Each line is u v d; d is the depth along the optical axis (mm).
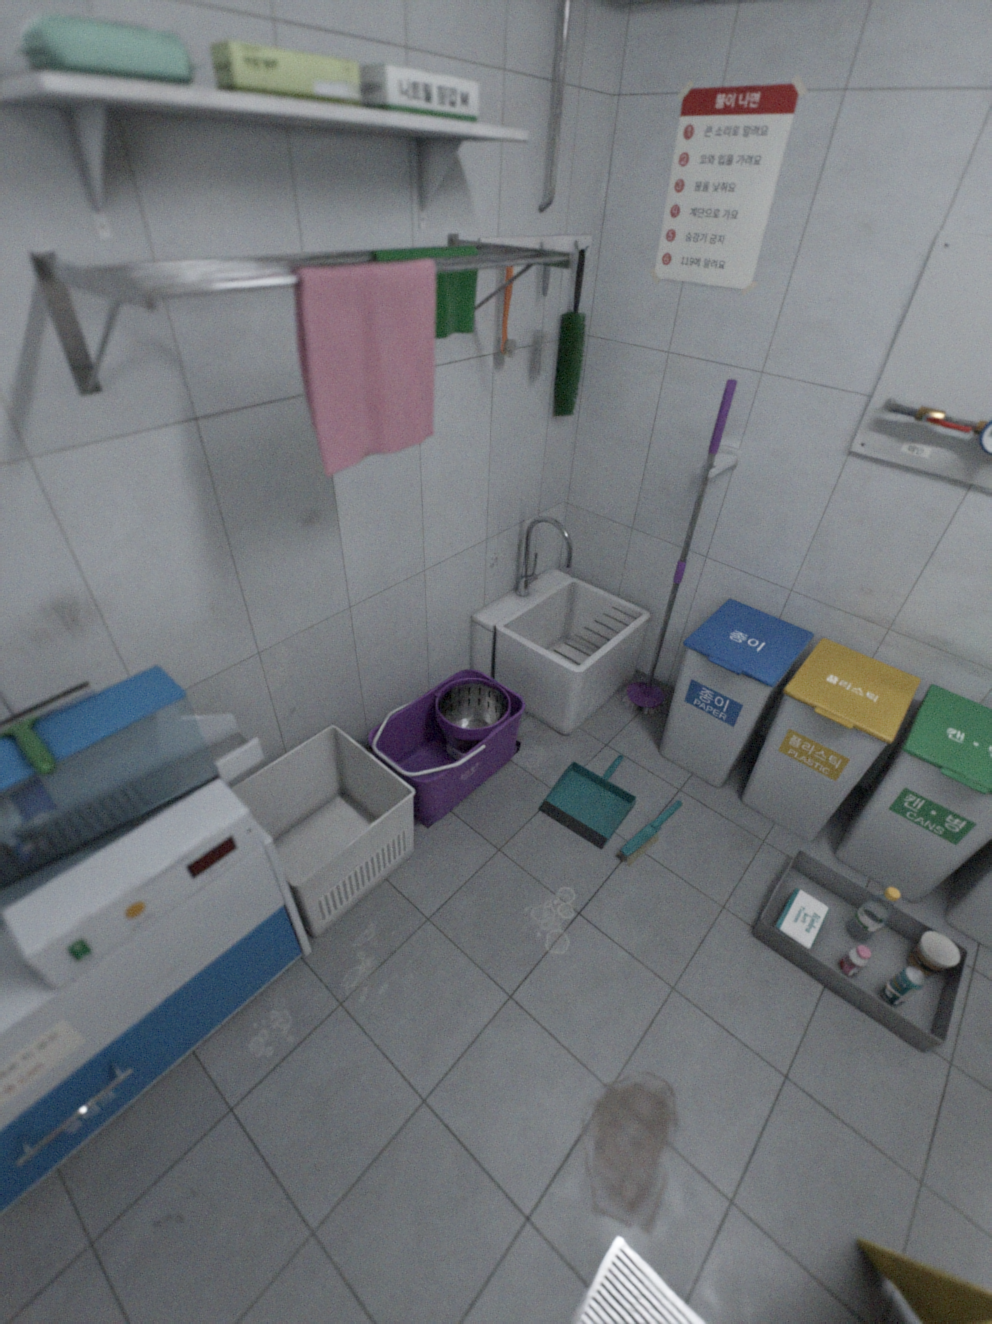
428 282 1004
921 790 1522
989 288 1266
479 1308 1054
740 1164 1232
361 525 1616
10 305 880
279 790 1709
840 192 1369
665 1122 1285
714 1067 1372
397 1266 1093
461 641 2253
